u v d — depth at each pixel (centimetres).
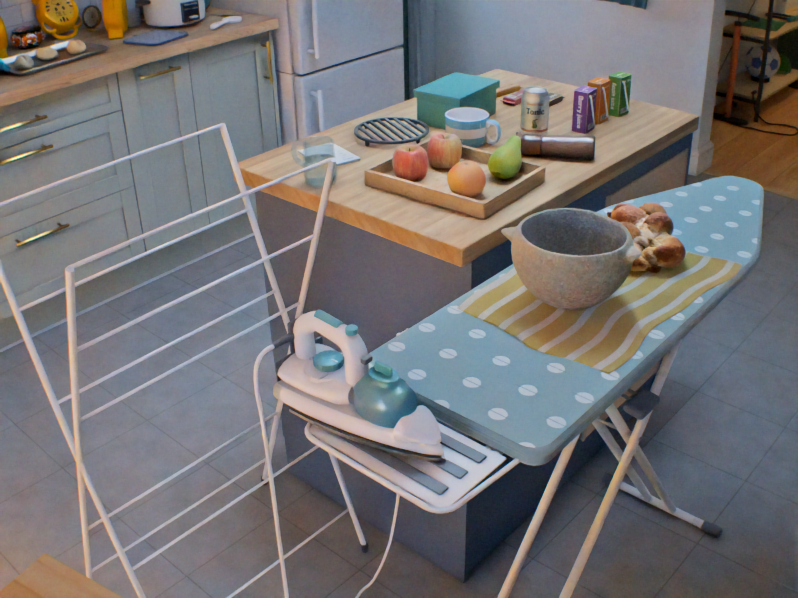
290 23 331.3
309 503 231.9
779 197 399.4
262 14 339.8
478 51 482.0
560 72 452.0
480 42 478.5
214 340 301.8
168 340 302.3
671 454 245.5
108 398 273.3
